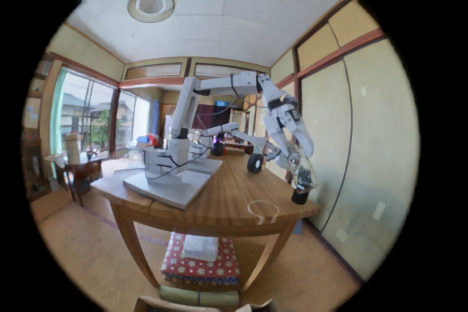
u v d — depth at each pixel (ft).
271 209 0.782
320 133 3.454
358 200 1.477
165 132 15.013
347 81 1.957
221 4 2.611
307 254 1.864
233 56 6.808
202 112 14.477
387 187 0.679
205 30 4.395
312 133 3.899
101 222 2.009
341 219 1.825
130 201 0.643
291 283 1.145
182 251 1.739
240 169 1.789
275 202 0.882
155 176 0.913
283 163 1.393
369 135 1.401
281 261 1.876
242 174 1.566
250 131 12.156
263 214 0.723
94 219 1.940
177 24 3.775
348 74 1.778
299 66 4.357
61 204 1.345
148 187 0.801
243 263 1.967
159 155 0.965
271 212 0.743
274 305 0.455
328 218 2.316
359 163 1.693
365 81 1.239
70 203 1.745
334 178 2.606
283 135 0.753
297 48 4.165
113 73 5.794
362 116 1.593
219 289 1.251
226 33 4.572
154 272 1.359
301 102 4.573
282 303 0.693
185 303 0.766
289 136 5.361
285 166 1.405
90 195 2.820
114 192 0.665
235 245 2.579
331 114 2.883
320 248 1.899
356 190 1.632
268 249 0.965
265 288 1.190
